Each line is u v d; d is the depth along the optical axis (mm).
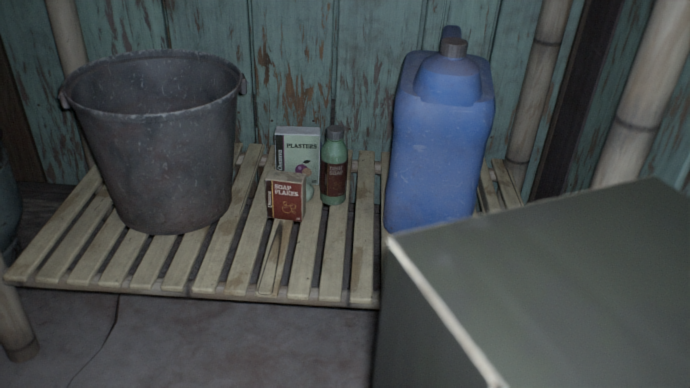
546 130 1298
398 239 428
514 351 342
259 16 1175
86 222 1043
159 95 1108
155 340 1109
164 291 941
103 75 1026
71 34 1137
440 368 391
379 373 510
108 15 1189
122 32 1209
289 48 1212
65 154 1396
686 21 636
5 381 1016
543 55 1112
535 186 1388
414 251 417
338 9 1163
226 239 1021
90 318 1149
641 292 391
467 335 351
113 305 1182
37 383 1015
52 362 1055
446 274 397
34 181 1448
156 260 965
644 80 687
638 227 455
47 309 1163
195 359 1076
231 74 1029
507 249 424
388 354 480
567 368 333
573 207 475
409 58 1011
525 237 437
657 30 656
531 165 1353
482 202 1160
